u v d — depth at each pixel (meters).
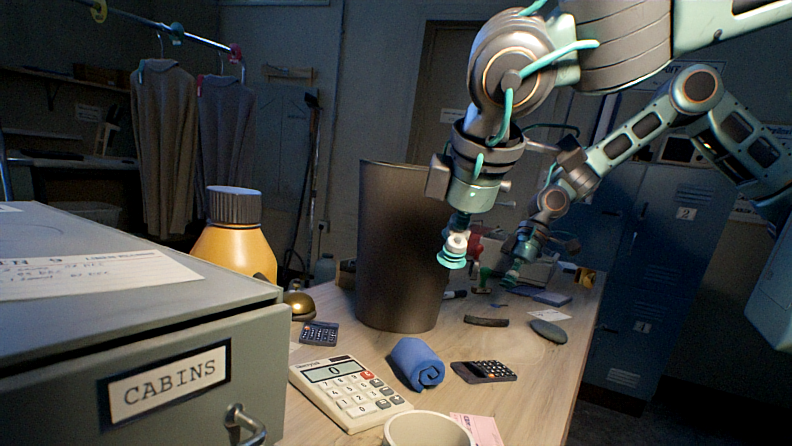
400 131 3.204
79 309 0.222
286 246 3.970
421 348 0.669
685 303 2.317
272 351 0.285
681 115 0.900
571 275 1.582
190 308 0.242
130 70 3.938
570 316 1.108
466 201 0.451
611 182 2.322
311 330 0.793
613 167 0.920
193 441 0.253
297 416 0.561
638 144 0.907
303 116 3.480
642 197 2.278
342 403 0.559
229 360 0.254
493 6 2.731
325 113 3.448
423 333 0.879
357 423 0.538
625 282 2.417
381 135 3.289
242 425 0.264
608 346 2.544
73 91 3.608
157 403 0.222
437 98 3.183
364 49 3.176
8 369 0.273
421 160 3.357
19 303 0.220
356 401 0.570
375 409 0.561
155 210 2.187
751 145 0.894
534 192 2.916
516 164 3.061
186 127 1.941
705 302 2.650
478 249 1.301
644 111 0.902
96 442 0.204
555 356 0.857
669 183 2.212
